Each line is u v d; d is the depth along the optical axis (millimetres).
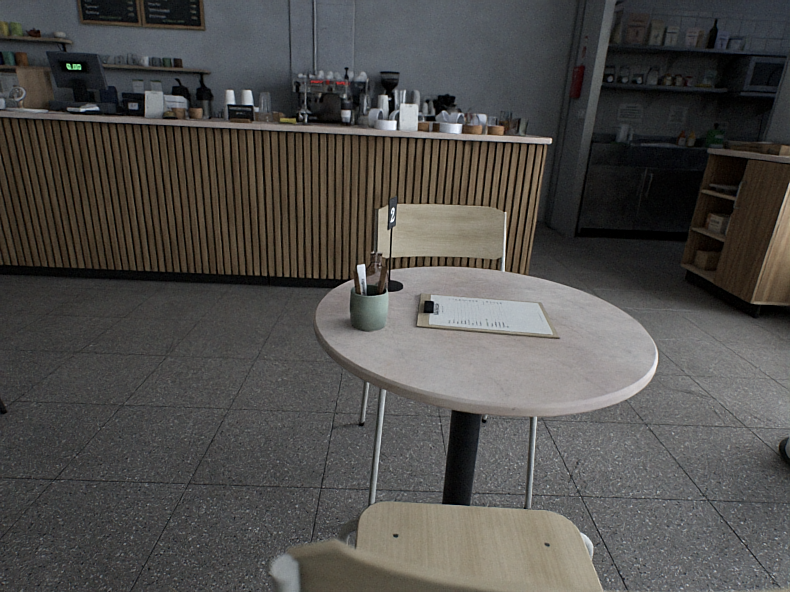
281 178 2876
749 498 1541
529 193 2933
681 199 4755
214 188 2894
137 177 2868
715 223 3448
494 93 5054
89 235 2987
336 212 2949
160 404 1866
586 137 4530
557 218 5125
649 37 4730
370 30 4844
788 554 1344
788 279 2914
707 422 1928
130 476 1502
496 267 3101
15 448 1596
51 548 1251
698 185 4709
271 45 4883
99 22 4785
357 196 2938
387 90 4881
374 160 2866
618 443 1774
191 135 2789
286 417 1826
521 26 4841
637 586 1228
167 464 1560
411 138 2804
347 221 2969
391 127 2815
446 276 1109
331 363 2231
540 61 4952
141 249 3035
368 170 2864
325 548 322
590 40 4461
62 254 3027
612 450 1734
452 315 883
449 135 2766
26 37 4672
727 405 2054
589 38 4486
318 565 321
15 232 2977
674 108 5112
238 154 2837
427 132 2763
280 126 2743
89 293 2887
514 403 628
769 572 1286
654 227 4850
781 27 4859
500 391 654
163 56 4910
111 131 2778
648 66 4973
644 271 3876
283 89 5025
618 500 1505
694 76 5009
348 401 1946
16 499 1396
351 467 1587
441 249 1575
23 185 2886
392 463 1615
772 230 2820
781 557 1333
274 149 2819
